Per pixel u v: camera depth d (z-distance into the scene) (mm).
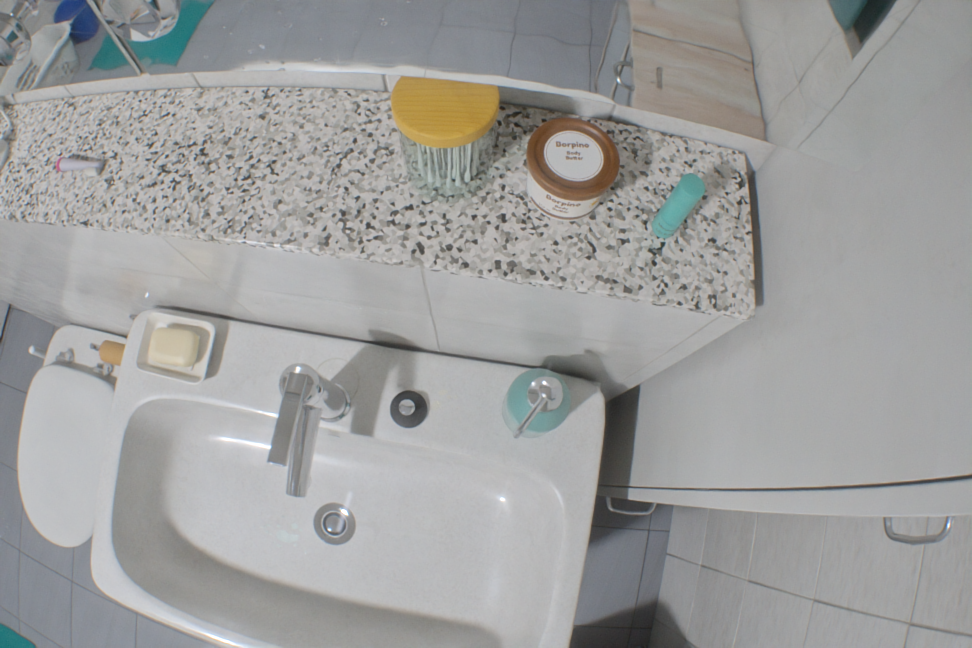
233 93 468
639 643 1319
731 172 439
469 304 503
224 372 695
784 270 401
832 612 605
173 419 757
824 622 615
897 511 212
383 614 724
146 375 694
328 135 450
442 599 734
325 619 705
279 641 608
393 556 756
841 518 666
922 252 223
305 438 569
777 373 392
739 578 946
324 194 433
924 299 219
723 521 1097
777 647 716
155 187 440
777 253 416
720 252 417
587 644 1325
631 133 449
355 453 787
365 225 424
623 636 1328
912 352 226
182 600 635
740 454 432
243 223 427
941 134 199
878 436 246
